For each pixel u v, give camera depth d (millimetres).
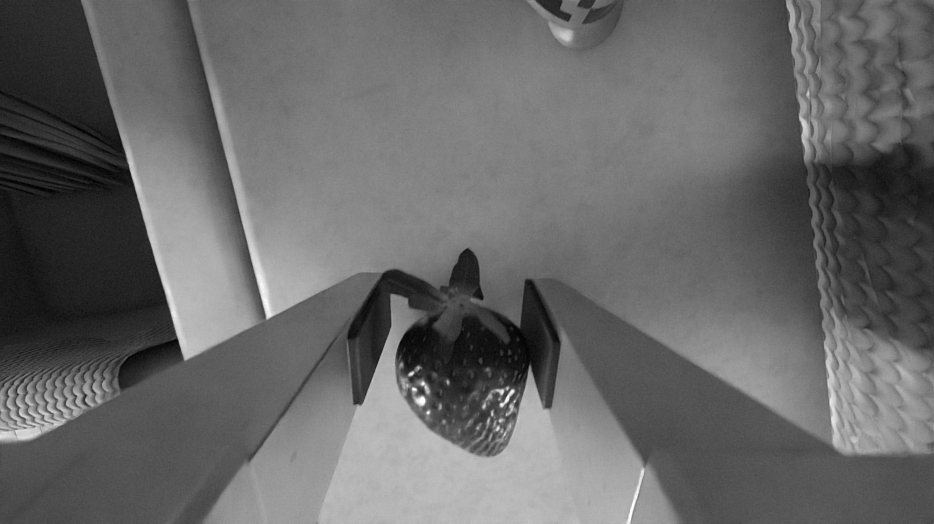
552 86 100
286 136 101
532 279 98
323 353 57
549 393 73
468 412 75
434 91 100
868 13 72
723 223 105
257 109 100
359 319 74
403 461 115
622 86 100
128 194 479
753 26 98
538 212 104
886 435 84
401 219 105
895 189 73
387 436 114
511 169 103
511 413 81
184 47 103
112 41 102
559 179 103
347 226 105
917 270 73
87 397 175
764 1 97
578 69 99
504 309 108
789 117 101
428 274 107
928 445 77
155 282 495
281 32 98
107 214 482
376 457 115
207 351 56
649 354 61
